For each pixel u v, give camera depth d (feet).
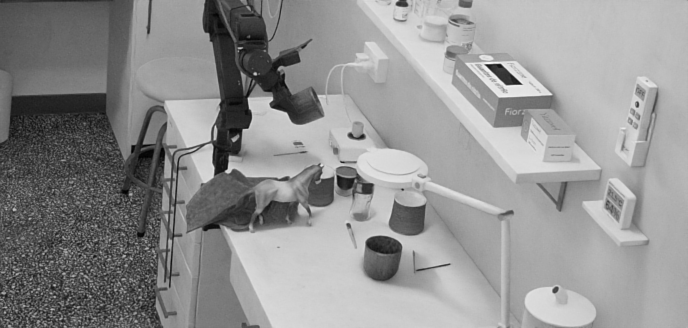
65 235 15.308
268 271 10.296
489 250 10.421
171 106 12.697
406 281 10.338
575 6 9.000
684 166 7.879
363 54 12.487
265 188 10.621
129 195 16.239
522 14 9.728
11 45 17.443
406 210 10.862
